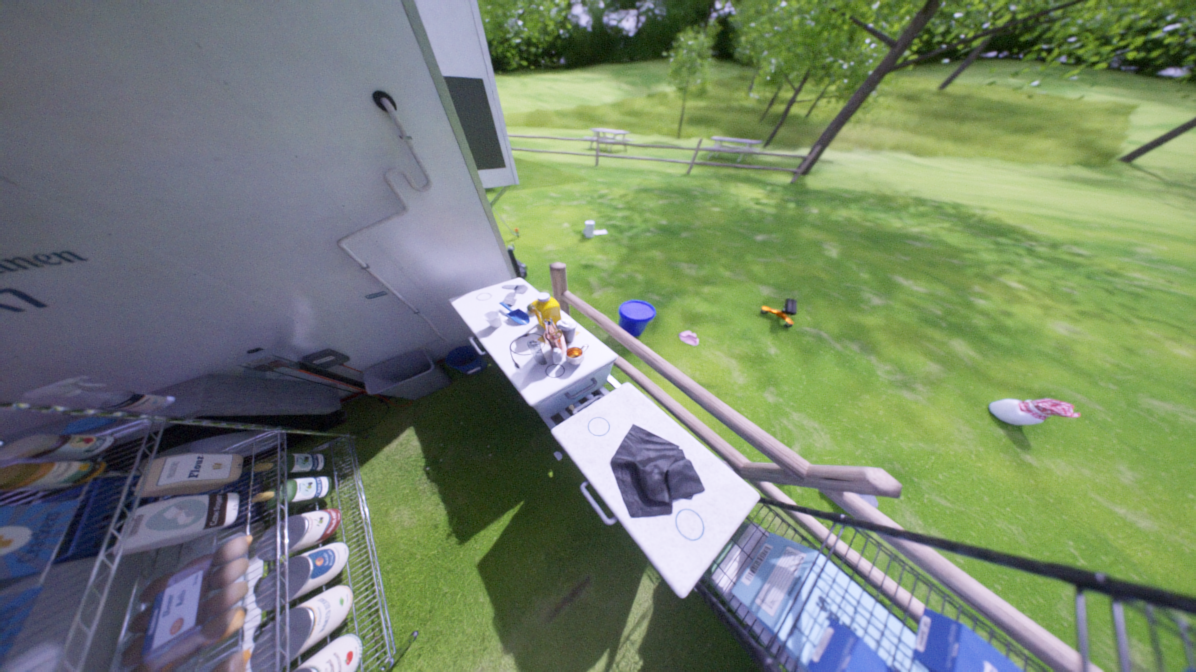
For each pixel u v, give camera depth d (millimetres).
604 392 1361
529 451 1449
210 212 714
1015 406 1646
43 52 461
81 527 785
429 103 791
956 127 12637
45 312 688
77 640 651
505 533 1174
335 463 1369
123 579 762
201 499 778
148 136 578
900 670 536
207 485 833
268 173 718
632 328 2030
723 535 646
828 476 731
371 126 759
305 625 775
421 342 1592
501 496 1282
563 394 1011
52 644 624
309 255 920
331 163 772
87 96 510
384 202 923
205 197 689
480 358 1753
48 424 861
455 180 997
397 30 655
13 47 446
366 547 1122
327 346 1245
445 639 940
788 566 692
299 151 719
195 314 868
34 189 552
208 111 595
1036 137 11709
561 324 951
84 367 814
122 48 494
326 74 646
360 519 1195
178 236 715
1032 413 1588
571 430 837
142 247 694
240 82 590
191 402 937
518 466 1380
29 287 643
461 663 902
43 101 492
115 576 755
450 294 1425
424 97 775
